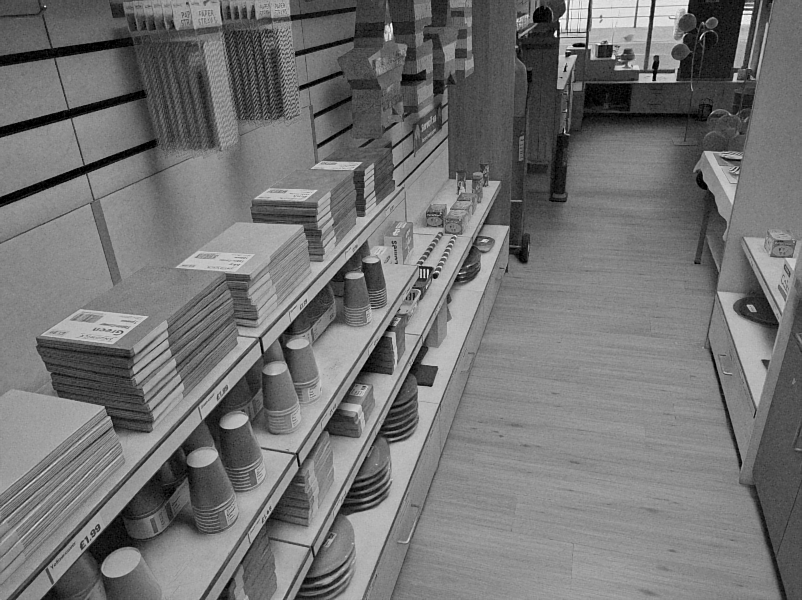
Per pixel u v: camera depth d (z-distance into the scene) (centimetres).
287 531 147.6
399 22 237.1
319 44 201.4
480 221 330.2
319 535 146.6
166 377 96.9
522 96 406.0
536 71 529.9
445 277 269.9
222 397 107.6
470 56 341.2
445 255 285.6
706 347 325.2
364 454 174.0
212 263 122.5
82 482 81.1
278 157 181.9
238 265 120.9
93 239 115.9
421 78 258.5
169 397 97.3
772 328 275.7
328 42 207.8
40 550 74.9
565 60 710.8
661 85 821.8
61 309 110.2
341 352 165.6
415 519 202.6
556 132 551.9
